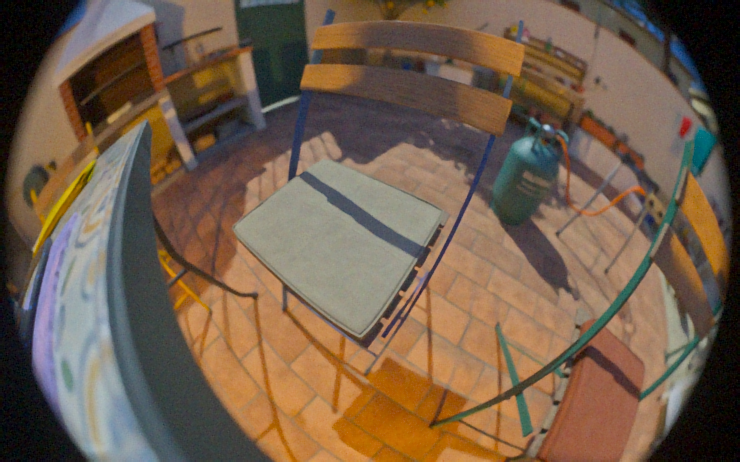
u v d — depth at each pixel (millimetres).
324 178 451
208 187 1241
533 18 1203
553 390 440
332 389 552
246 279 807
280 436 415
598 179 1578
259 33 1529
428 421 470
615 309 145
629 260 782
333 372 592
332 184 437
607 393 107
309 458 371
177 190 1246
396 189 436
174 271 793
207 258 863
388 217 383
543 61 1553
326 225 370
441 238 966
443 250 338
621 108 1011
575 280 763
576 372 173
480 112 239
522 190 831
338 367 604
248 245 338
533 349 584
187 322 638
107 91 504
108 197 59
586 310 638
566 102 1701
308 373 583
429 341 663
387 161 1386
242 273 825
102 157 147
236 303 732
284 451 376
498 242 948
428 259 891
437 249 925
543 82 1534
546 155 688
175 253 345
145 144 153
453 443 398
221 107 1448
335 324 269
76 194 72
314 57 349
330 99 2425
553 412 152
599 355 163
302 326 698
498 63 197
